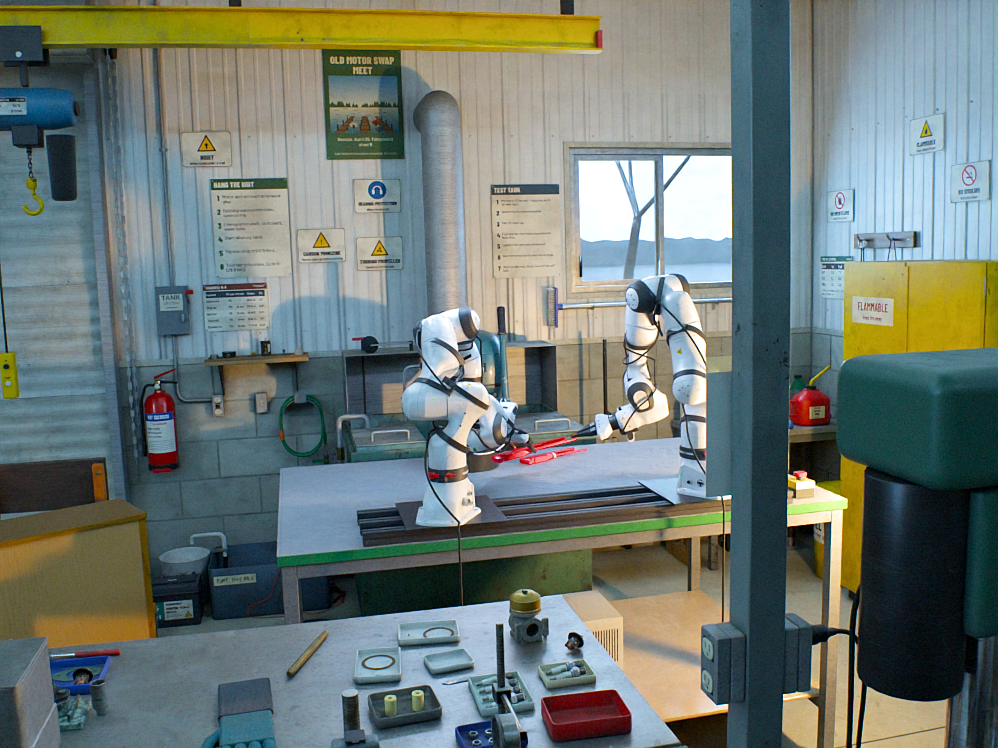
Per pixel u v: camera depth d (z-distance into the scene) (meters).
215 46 3.660
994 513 0.950
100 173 4.270
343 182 4.641
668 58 4.949
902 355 1.046
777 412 1.217
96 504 2.826
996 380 0.906
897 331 3.823
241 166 4.517
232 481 4.685
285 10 3.669
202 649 1.885
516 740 1.166
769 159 1.172
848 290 4.157
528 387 4.831
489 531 2.586
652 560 5.018
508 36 3.908
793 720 3.230
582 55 4.839
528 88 4.797
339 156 4.612
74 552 2.581
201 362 4.580
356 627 1.987
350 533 2.640
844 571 4.305
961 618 0.981
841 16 4.837
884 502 0.984
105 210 4.351
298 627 1.994
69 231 4.328
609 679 1.706
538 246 4.899
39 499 3.555
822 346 5.228
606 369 4.763
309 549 2.500
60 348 4.360
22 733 1.303
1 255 4.265
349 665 1.797
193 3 4.378
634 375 3.134
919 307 3.674
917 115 4.298
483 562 4.028
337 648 1.879
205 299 4.547
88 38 3.536
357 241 4.682
